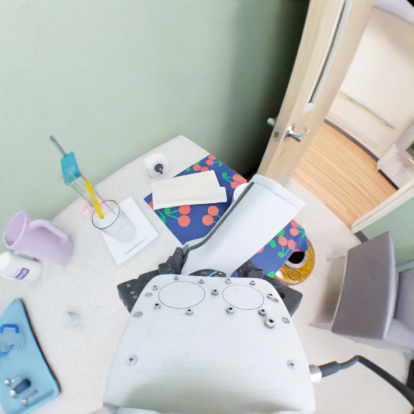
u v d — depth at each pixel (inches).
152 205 18.00
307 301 40.60
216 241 5.72
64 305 11.75
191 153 22.54
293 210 4.31
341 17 6.50
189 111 22.83
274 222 4.61
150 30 9.98
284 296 4.25
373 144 75.91
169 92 18.01
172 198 18.23
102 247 15.38
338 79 21.02
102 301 12.48
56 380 6.96
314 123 30.33
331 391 21.69
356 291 25.61
